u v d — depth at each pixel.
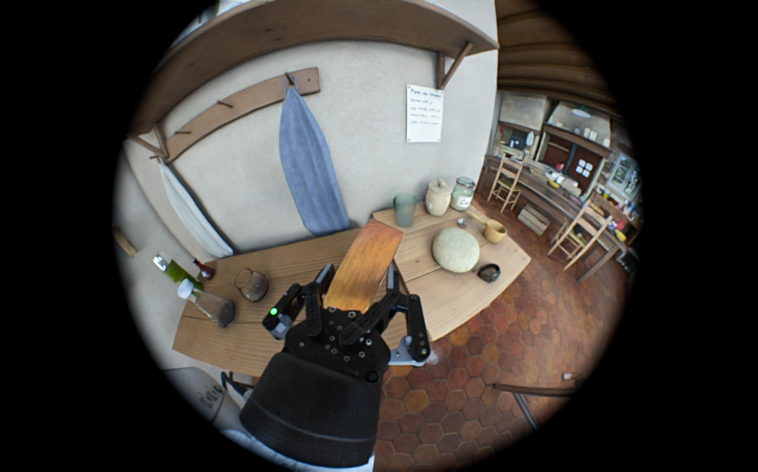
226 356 0.126
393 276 0.143
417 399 0.389
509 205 1.911
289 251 0.450
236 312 0.238
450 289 0.319
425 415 0.288
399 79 0.336
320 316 0.086
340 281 0.144
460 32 0.137
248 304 0.270
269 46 0.138
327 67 0.260
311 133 0.330
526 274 0.913
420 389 0.443
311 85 0.268
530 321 0.563
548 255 0.980
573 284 0.554
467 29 0.117
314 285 0.124
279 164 0.391
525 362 0.338
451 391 0.388
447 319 0.257
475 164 0.664
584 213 0.511
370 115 0.395
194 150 0.208
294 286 0.118
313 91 0.282
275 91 0.240
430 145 0.524
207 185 0.297
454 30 0.136
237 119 0.246
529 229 1.394
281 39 0.132
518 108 1.892
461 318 0.251
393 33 0.190
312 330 0.070
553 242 1.099
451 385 0.421
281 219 0.513
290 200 0.481
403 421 0.274
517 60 0.714
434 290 0.325
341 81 0.301
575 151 1.060
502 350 0.495
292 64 0.219
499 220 1.627
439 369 0.531
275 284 0.340
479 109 0.461
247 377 0.330
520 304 0.715
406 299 0.111
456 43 0.189
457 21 0.103
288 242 0.593
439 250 0.373
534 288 0.768
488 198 1.960
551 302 0.579
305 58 0.221
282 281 0.351
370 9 0.101
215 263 0.366
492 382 0.340
